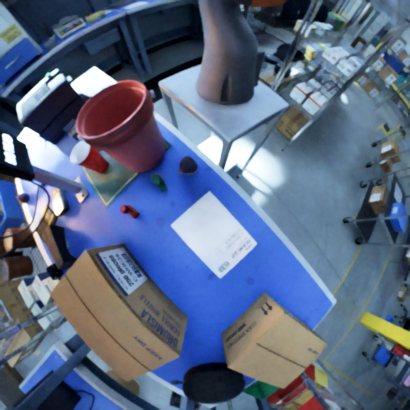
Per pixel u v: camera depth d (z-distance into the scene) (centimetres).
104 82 40.0
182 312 34.1
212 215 37.8
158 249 35.9
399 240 151.4
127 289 23.7
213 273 36.5
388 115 198.7
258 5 12.2
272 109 41.1
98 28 51.7
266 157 136.4
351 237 137.9
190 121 134.0
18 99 46.2
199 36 143.6
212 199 38.2
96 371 31.0
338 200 140.6
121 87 20.0
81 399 22.2
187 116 134.4
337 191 141.8
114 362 17.9
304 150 142.6
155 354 19.3
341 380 115.3
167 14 97.6
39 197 32.9
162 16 97.2
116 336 18.9
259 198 131.1
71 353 27.9
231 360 23.0
